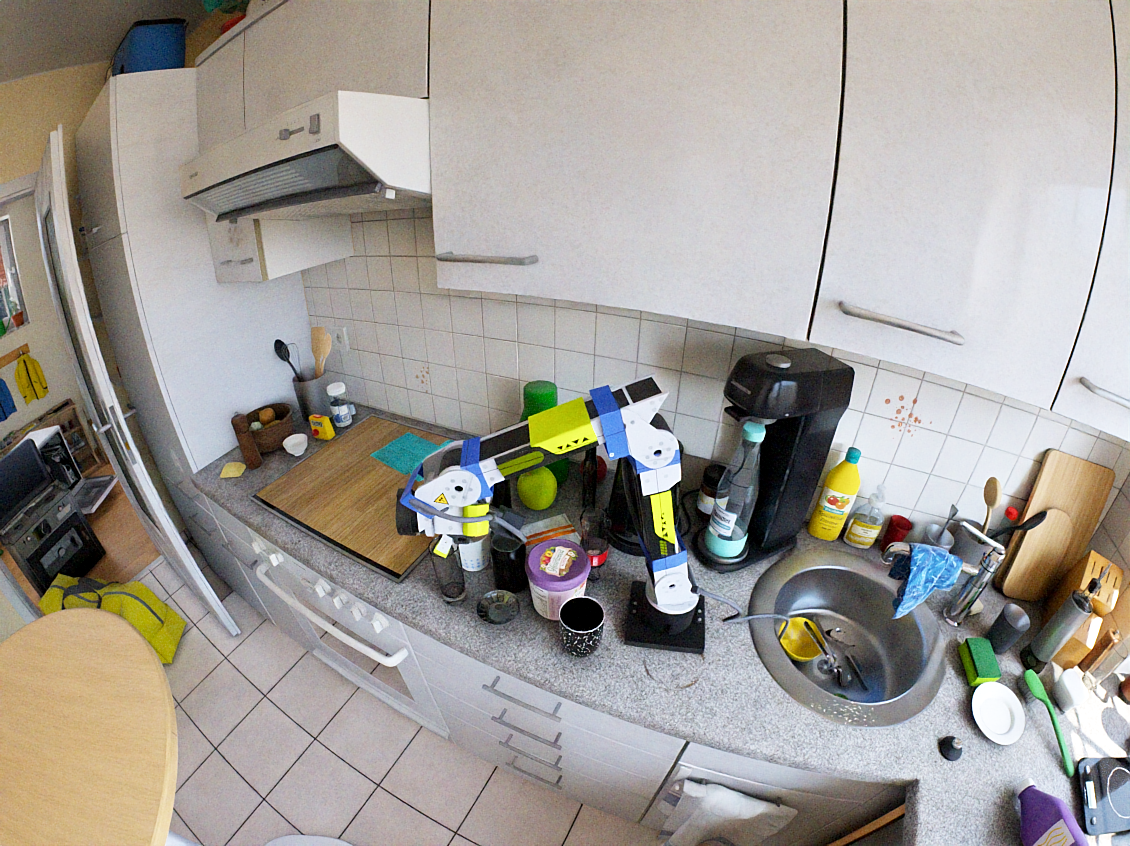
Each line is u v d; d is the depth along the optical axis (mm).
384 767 1189
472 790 1162
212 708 1221
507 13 469
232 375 1180
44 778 201
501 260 634
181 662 1347
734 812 649
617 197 562
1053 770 388
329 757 1182
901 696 608
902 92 350
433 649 852
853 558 911
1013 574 740
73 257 705
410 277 1161
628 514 832
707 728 608
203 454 1130
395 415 1432
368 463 1183
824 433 803
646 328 977
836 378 724
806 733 582
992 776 431
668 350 981
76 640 390
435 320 1197
